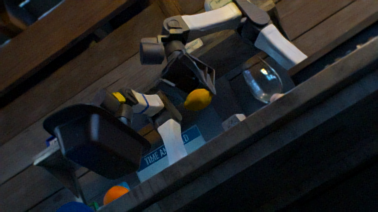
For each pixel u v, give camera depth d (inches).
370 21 32.47
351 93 30.36
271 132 31.65
